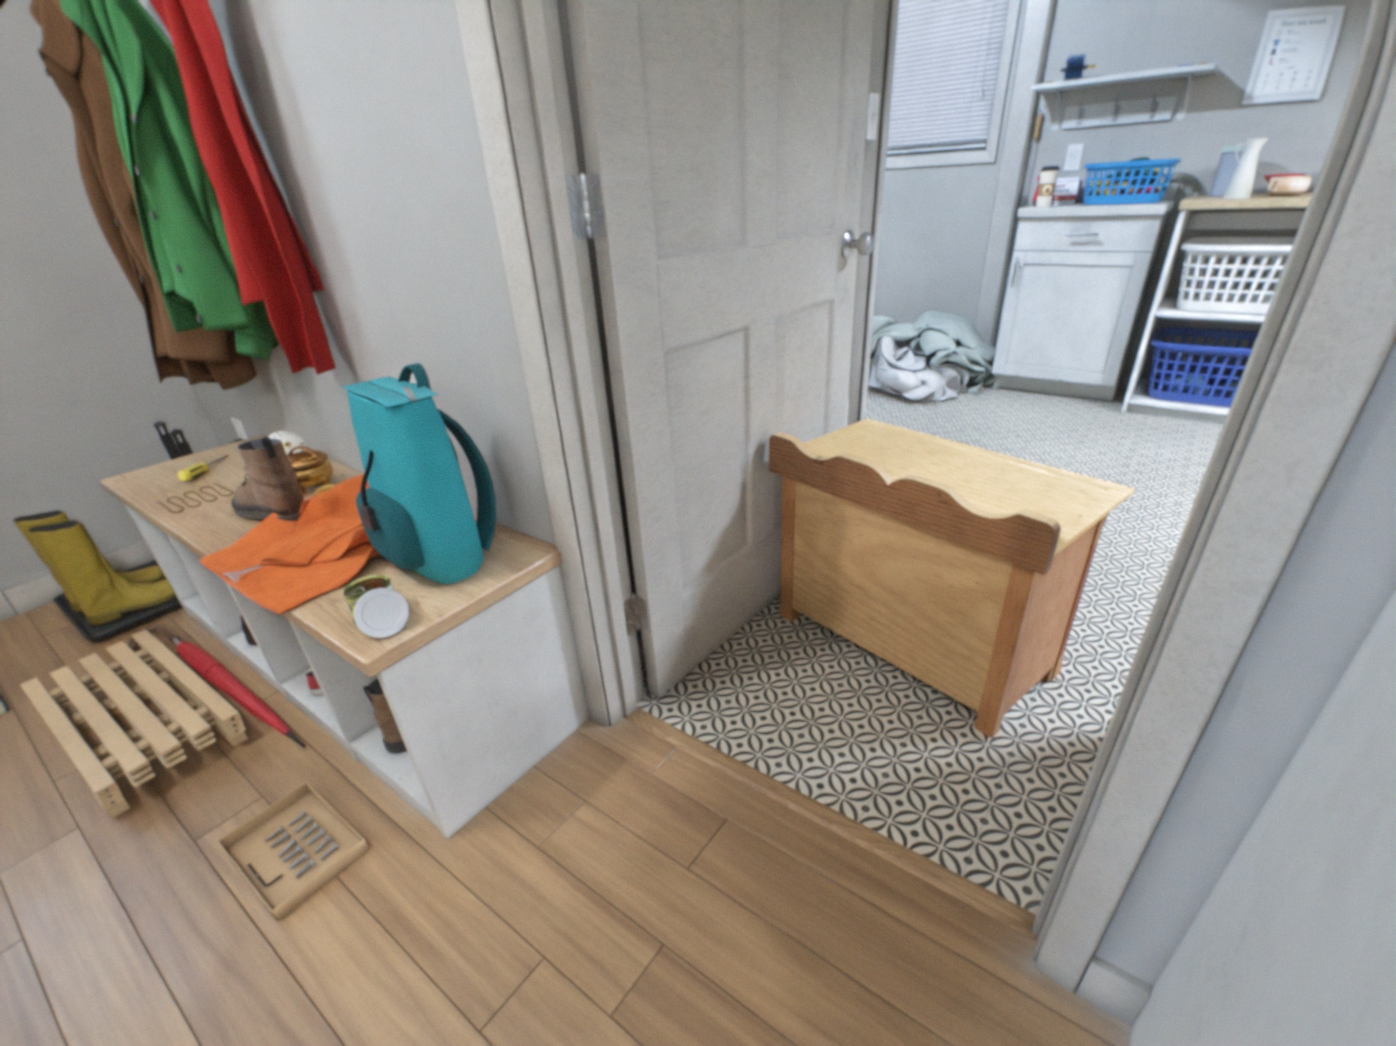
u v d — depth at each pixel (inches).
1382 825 16.97
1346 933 16.96
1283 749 25.20
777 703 58.97
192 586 75.65
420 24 35.22
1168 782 28.01
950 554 50.65
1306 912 19.63
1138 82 114.43
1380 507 20.39
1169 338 127.69
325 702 58.47
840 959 39.30
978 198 136.59
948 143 137.70
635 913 42.43
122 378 81.07
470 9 32.26
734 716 57.80
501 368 44.35
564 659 53.46
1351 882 17.59
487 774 49.66
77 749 52.95
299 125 46.07
